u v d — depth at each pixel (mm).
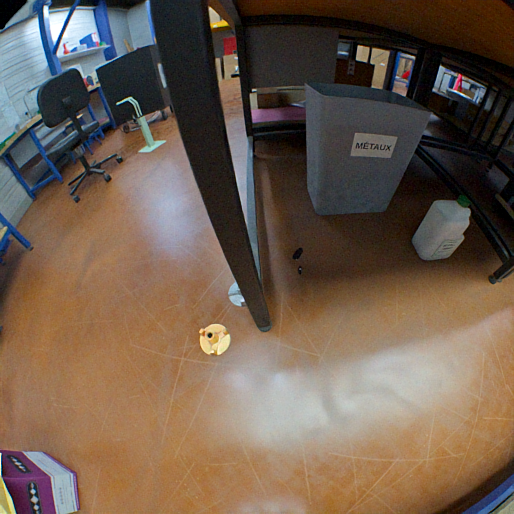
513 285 750
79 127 720
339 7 341
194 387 545
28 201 1155
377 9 295
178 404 515
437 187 1093
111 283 708
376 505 378
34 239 879
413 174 1142
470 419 484
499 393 515
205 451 453
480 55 380
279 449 472
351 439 487
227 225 263
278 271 750
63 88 450
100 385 505
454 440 457
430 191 1059
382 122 527
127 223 887
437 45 543
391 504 375
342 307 687
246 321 656
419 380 565
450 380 558
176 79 105
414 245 818
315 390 558
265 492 405
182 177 1072
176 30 70
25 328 551
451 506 339
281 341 628
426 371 578
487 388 530
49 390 445
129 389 516
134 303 669
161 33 68
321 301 697
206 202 224
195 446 457
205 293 700
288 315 670
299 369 588
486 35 177
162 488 373
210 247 800
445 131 1827
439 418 499
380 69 2875
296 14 481
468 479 378
